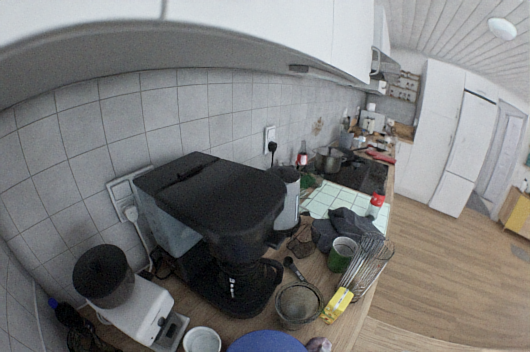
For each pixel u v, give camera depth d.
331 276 0.514
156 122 0.412
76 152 0.267
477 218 1.901
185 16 0.090
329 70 0.407
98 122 0.292
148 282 0.293
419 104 2.154
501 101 1.705
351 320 0.377
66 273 0.265
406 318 0.954
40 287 0.184
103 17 0.052
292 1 0.162
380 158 1.386
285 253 0.600
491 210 1.895
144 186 0.310
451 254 1.420
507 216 1.361
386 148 1.669
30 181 0.181
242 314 0.374
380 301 1.151
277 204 0.289
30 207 0.184
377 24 0.941
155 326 0.237
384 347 0.286
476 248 1.376
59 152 0.233
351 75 0.443
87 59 0.111
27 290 0.126
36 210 0.198
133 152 0.386
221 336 0.345
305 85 0.955
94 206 0.328
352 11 0.330
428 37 1.292
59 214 0.251
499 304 0.576
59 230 0.252
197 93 0.479
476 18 0.441
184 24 0.097
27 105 0.142
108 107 0.301
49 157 0.214
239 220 0.251
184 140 0.499
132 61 0.198
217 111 0.560
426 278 1.243
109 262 0.227
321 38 0.244
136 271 0.463
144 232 0.467
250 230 0.237
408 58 2.132
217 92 0.533
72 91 0.220
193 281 0.442
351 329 0.354
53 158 0.223
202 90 0.488
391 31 1.600
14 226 0.144
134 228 0.436
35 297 0.140
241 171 0.379
